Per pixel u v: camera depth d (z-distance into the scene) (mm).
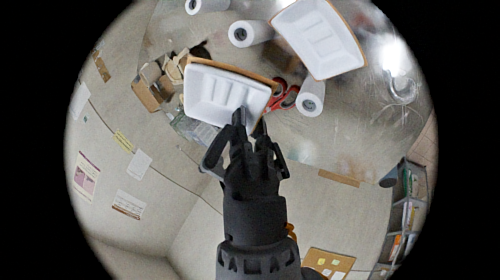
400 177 626
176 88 455
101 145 407
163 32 176
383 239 409
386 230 450
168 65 319
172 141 1125
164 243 1087
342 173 335
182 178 1330
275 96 251
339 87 155
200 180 1596
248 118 173
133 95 610
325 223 935
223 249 89
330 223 910
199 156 1500
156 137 949
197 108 167
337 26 58
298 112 264
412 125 61
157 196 1037
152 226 949
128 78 494
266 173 139
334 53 101
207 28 160
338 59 102
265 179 139
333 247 728
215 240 1172
